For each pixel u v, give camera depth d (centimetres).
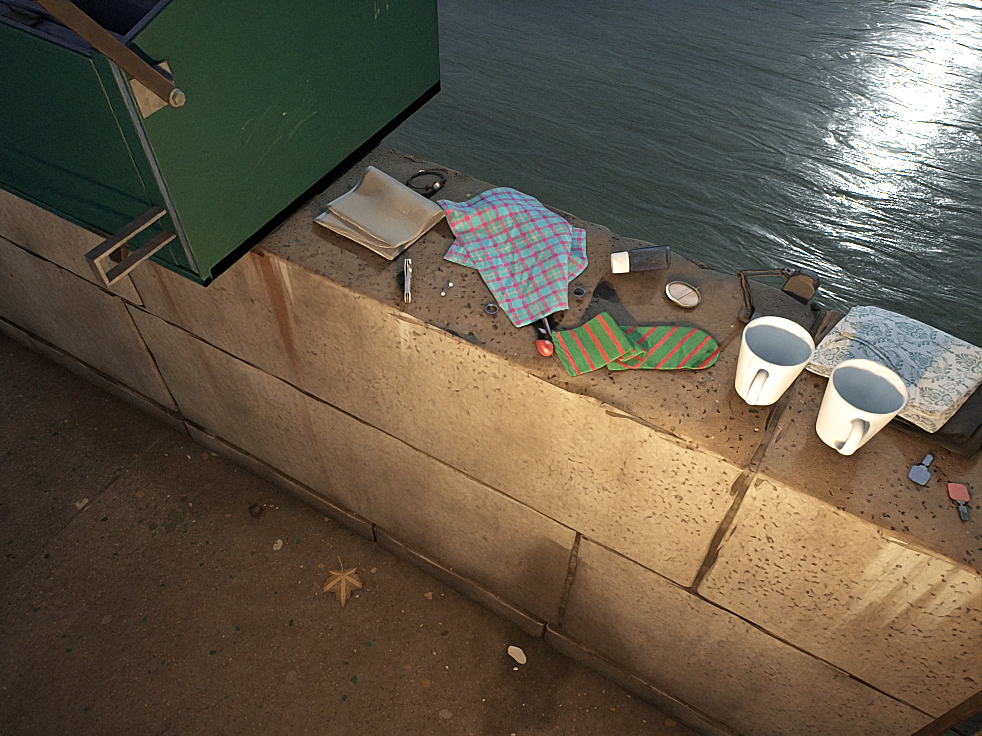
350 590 179.9
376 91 136.6
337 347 133.0
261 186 120.2
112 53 85.4
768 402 104.1
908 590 97.8
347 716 162.5
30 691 165.7
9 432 208.6
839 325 113.3
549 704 164.4
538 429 117.5
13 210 166.6
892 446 101.0
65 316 196.1
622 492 117.0
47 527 190.5
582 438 112.9
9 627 174.5
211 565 184.2
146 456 203.9
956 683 105.6
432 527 164.9
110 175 110.1
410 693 165.6
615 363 108.7
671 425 103.5
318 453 170.3
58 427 209.8
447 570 175.0
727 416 103.9
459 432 130.9
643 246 126.2
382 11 129.3
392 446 149.1
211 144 107.9
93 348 201.8
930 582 94.8
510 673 168.4
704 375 108.5
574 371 108.4
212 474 200.5
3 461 202.7
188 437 207.9
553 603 158.9
